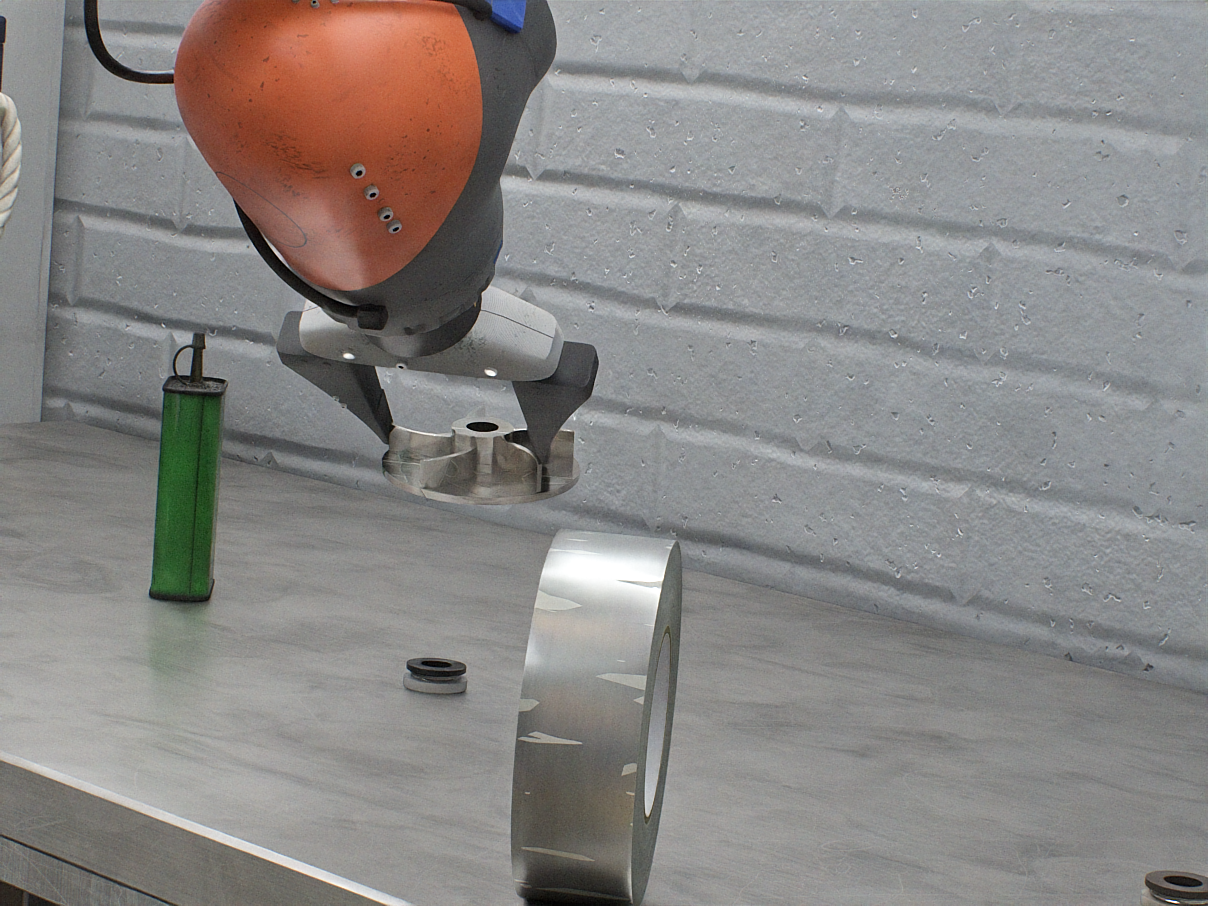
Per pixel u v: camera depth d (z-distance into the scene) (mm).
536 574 1921
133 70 1250
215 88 1202
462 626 1732
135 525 1974
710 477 1989
